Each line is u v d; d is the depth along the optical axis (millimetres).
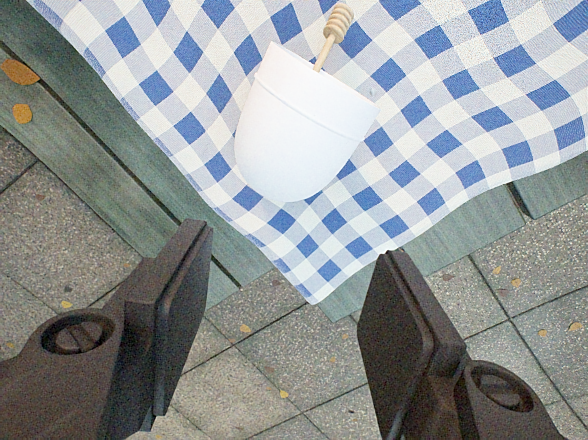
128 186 763
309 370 1572
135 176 769
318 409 1675
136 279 79
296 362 1557
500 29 347
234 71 375
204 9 353
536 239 1245
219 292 870
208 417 1740
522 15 342
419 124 388
